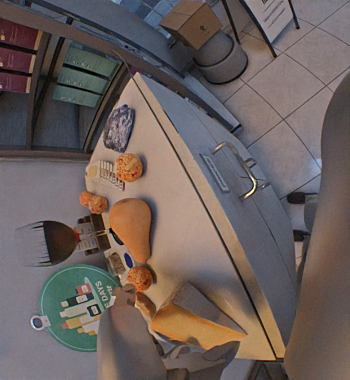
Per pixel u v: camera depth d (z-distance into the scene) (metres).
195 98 0.523
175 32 0.538
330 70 0.444
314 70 0.517
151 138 0.231
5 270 0.193
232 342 0.094
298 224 0.711
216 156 0.260
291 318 0.143
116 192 0.319
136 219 0.194
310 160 0.651
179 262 0.204
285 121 0.723
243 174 0.344
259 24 0.460
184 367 0.060
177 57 0.985
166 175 0.212
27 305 0.190
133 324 0.080
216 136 0.373
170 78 0.401
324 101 0.531
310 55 0.499
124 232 0.194
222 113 0.873
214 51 0.677
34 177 0.374
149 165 0.236
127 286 0.164
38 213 0.340
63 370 0.140
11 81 0.173
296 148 0.701
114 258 0.323
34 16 0.087
